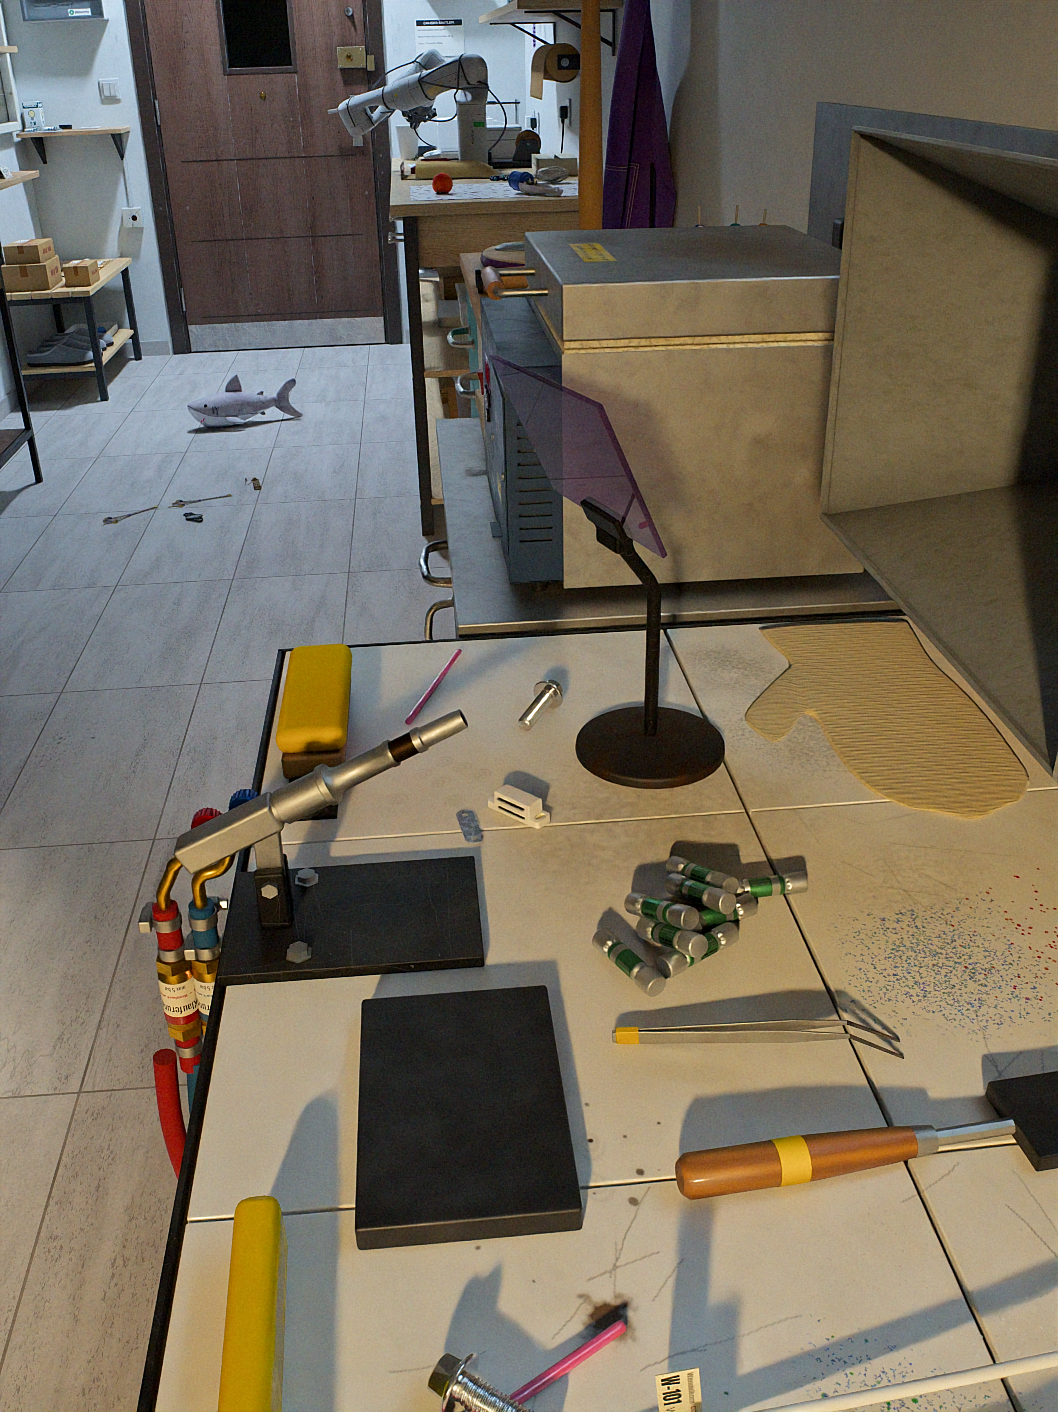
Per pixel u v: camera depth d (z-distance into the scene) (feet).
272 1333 1.531
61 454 14.322
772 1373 1.584
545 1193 1.789
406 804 2.812
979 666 2.038
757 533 3.776
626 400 3.542
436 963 2.296
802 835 2.672
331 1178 1.880
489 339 4.039
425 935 2.356
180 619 10.058
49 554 11.439
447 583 4.611
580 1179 1.871
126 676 9.158
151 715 8.612
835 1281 1.703
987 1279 1.697
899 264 2.414
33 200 17.634
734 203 6.831
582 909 2.460
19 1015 5.931
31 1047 5.736
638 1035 2.115
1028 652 2.009
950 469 2.522
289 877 2.400
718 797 2.813
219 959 2.341
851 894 2.484
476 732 3.099
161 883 2.339
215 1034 2.193
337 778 2.255
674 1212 1.814
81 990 6.087
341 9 16.991
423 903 2.444
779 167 5.960
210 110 17.429
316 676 3.087
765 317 3.468
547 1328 1.650
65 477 13.529
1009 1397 1.566
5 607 10.357
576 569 3.773
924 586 2.310
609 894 2.502
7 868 7.016
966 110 3.925
